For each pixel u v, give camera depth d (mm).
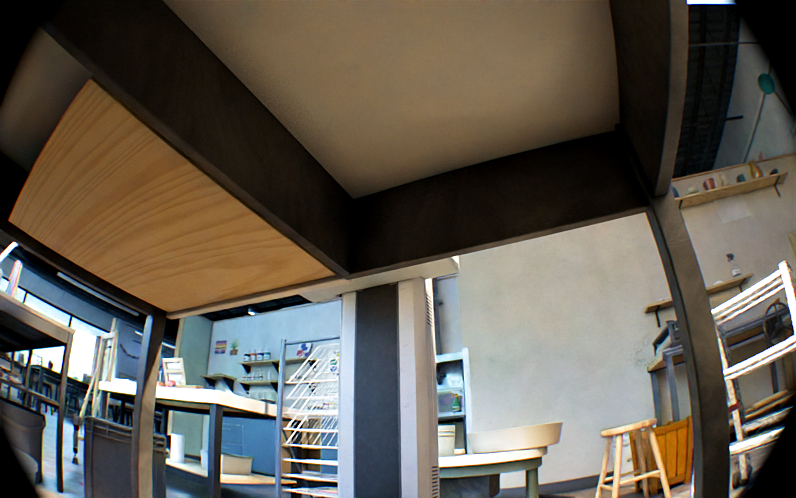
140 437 573
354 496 913
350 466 963
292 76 382
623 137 414
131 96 239
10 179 402
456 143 482
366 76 388
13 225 409
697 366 275
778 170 2199
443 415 3288
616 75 359
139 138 298
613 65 347
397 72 384
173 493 1872
